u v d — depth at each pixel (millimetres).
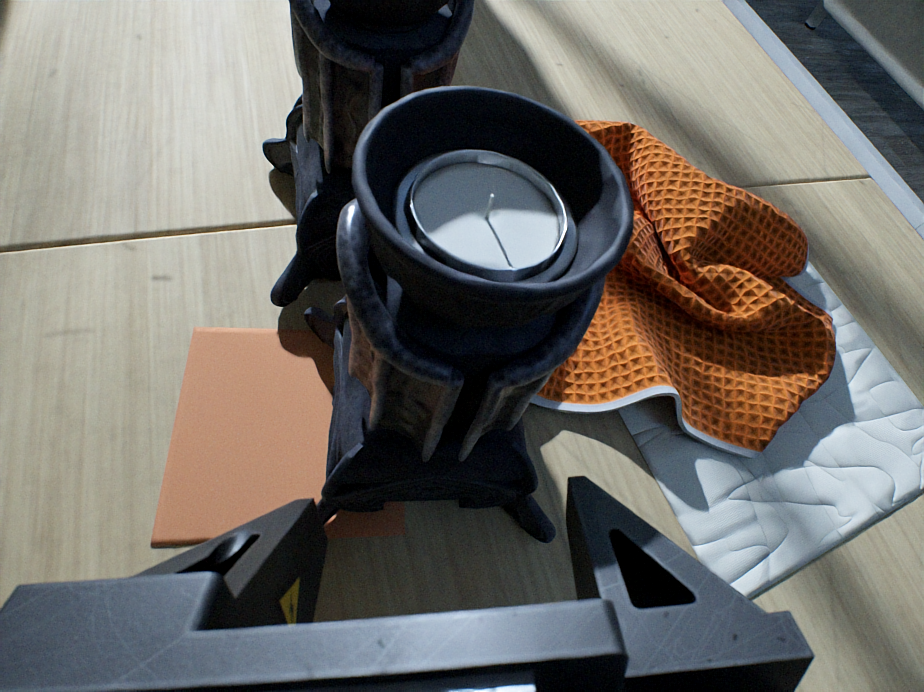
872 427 303
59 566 193
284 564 100
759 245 317
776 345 308
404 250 99
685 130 416
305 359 254
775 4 2676
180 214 282
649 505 253
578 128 129
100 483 210
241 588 82
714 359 300
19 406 218
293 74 357
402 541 222
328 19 187
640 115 414
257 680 63
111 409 225
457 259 113
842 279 365
